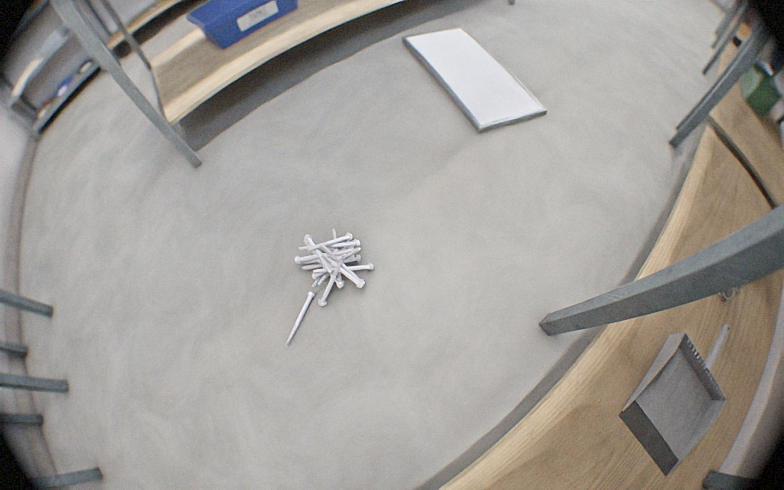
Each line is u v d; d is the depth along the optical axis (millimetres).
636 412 391
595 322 436
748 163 607
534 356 621
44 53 888
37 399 562
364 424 589
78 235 832
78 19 282
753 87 675
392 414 596
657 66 1040
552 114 883
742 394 347
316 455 564
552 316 599
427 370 628
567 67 989
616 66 1010
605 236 716
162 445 557
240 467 548
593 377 434
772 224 116
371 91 948
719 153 607
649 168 794
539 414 421
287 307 696
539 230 733
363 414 598
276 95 980
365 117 902
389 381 623
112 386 614
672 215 538
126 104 1128
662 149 825
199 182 857
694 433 345
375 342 657
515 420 570
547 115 882
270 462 555
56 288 748
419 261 721
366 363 640
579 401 421
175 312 700
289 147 876
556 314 585
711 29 1492
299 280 719
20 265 813
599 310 409
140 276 746
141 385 621
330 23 829
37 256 820
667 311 459
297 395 618
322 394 618
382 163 831
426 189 792
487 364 624
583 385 431
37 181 1043
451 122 877
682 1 1735
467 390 606
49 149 1151
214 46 860
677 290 246
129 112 1089
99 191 905
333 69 1013
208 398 614
